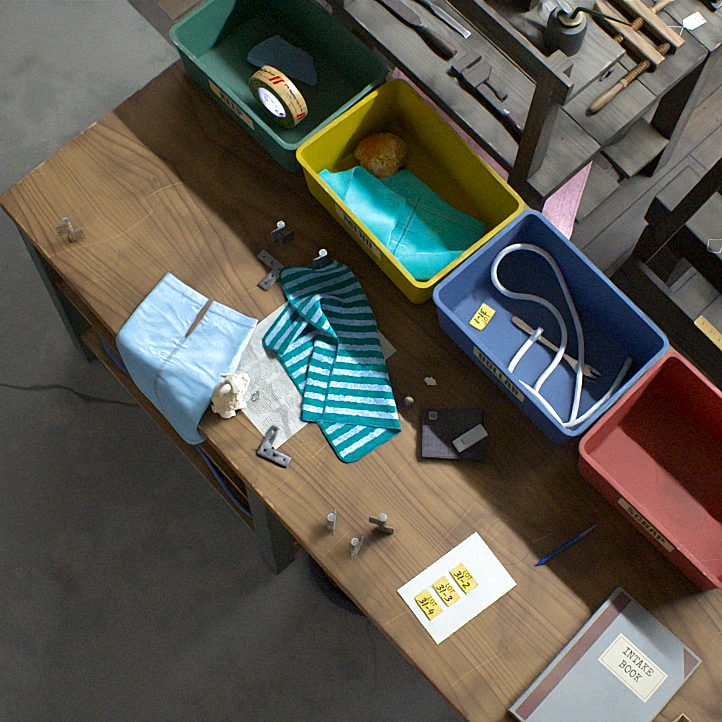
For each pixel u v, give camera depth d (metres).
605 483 2.381
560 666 2.336
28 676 3.165
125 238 2.618
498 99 2.817
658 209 3.221
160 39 3.766
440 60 2.863
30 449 3.355
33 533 3.284
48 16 3.785
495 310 2.581
